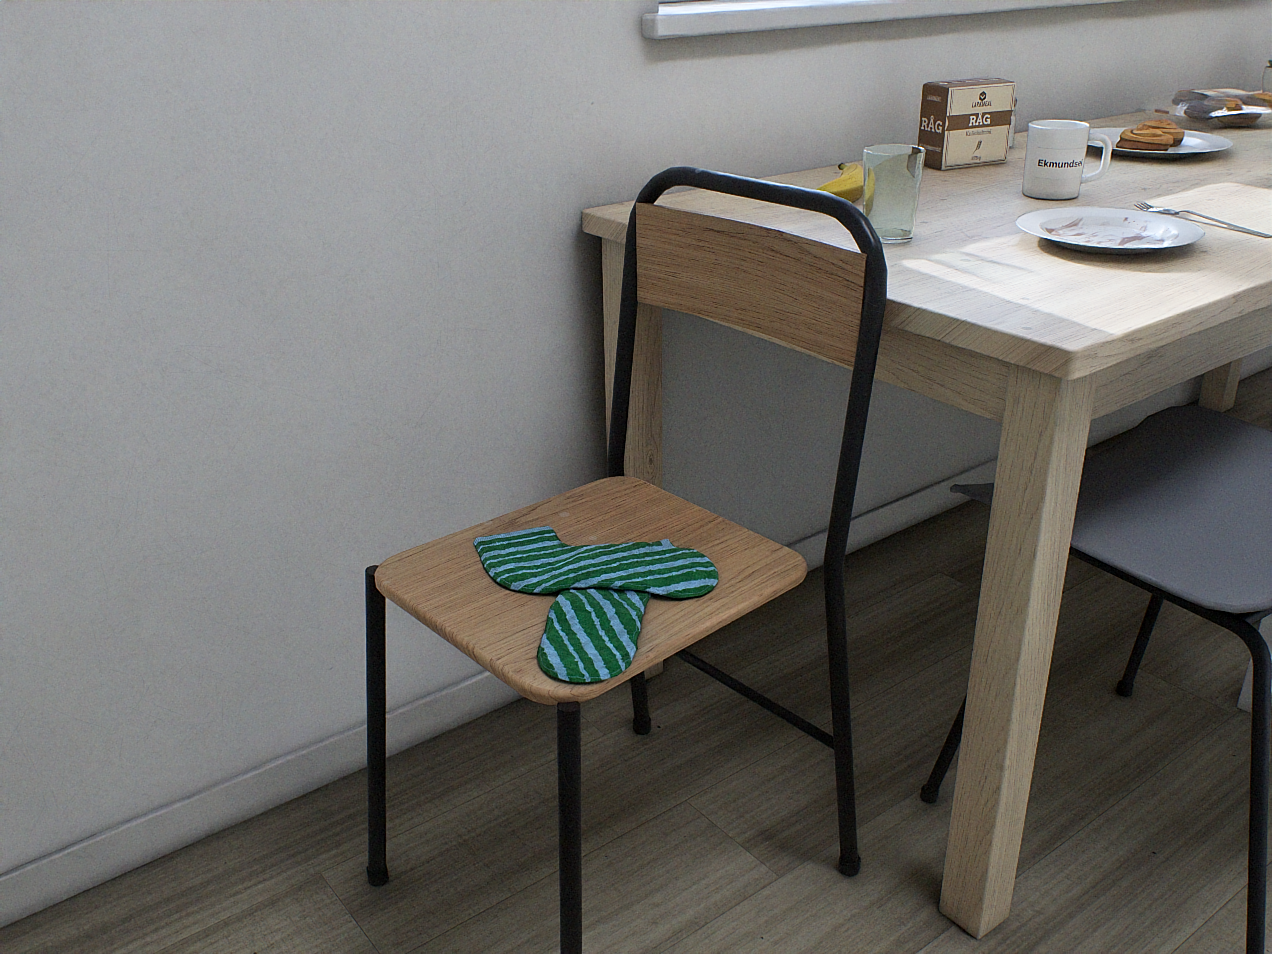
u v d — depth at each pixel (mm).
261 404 1414
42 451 1275
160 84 1227
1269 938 1379
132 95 1214
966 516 2370
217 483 1412
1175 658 1905
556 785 1643
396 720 1688
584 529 1359
